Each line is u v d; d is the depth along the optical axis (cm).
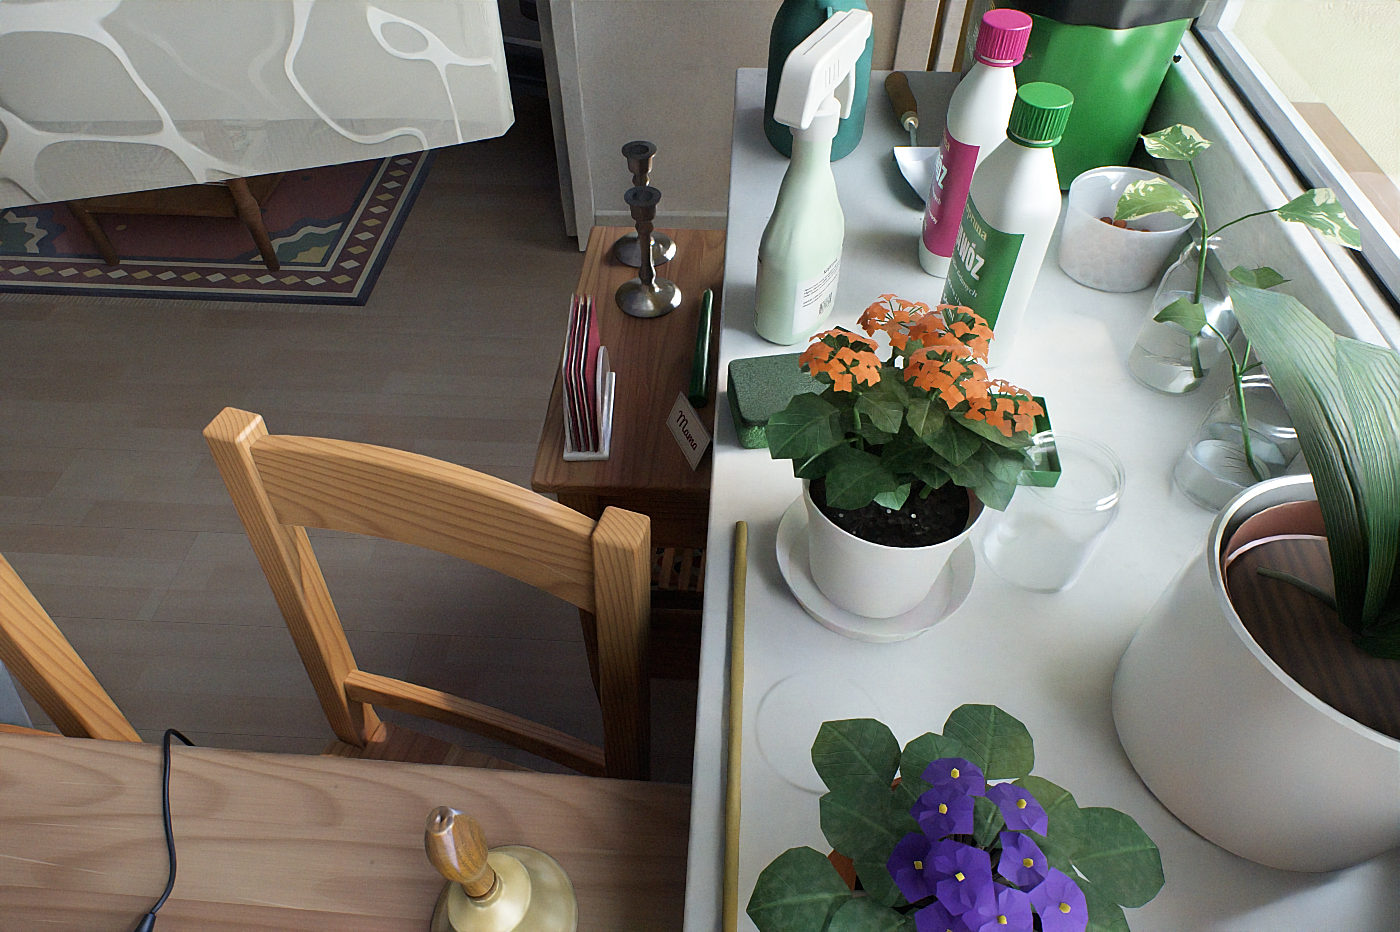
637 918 50.4
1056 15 71.8
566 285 211.9
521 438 178.6
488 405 184.9
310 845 53.1
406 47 13.6
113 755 56.9
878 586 50.2
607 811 54.3
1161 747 44.4
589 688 142.1
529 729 79.3
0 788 55.5
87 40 14.4
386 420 182.2
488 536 61.6
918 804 32.7
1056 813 35.2
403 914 50.6
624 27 179.9
